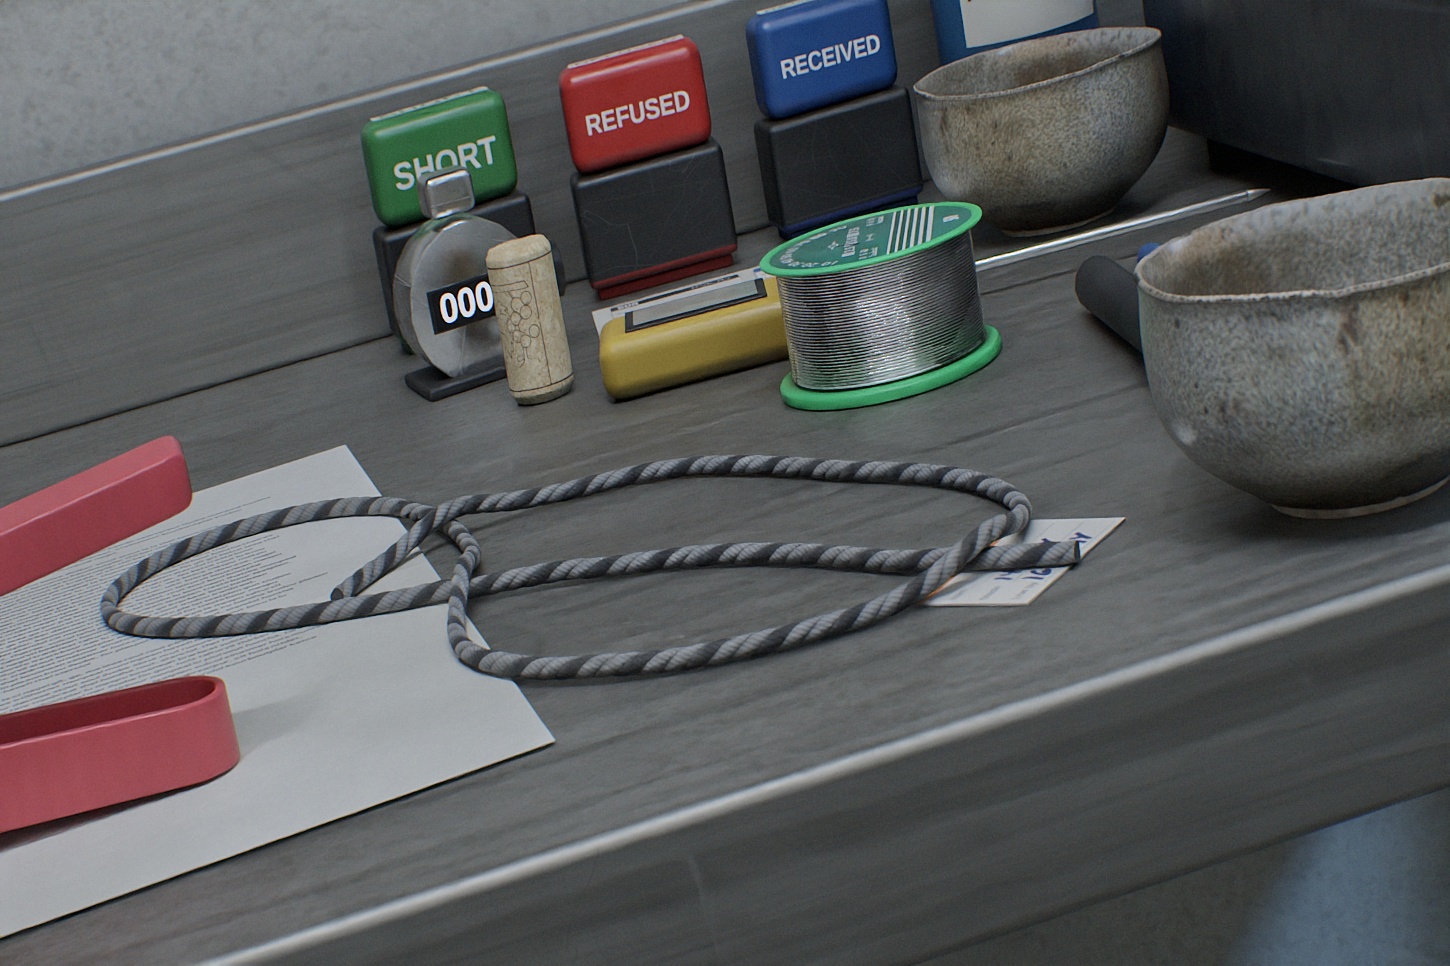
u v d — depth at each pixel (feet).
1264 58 2.873
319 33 3.497
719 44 3.504
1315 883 3.980
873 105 3.396
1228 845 1.806
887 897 1.763
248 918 1.734
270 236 3.429
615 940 1.730
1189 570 1.921
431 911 1.703
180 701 2.044
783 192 3.384
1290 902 3.977
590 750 1.872
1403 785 1.824
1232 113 3.005
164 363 3.428
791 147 3.377
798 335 2.612
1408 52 2.502
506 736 1.928
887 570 2.073
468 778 1.878
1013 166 3.009
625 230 3.339
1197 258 2.080
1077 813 1.780
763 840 1.739
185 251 3.411
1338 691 1.804
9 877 1.902
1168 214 2.869
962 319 2.595
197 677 2.040
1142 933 3.938
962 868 1.770
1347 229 2.100
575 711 1.955
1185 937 3.952
